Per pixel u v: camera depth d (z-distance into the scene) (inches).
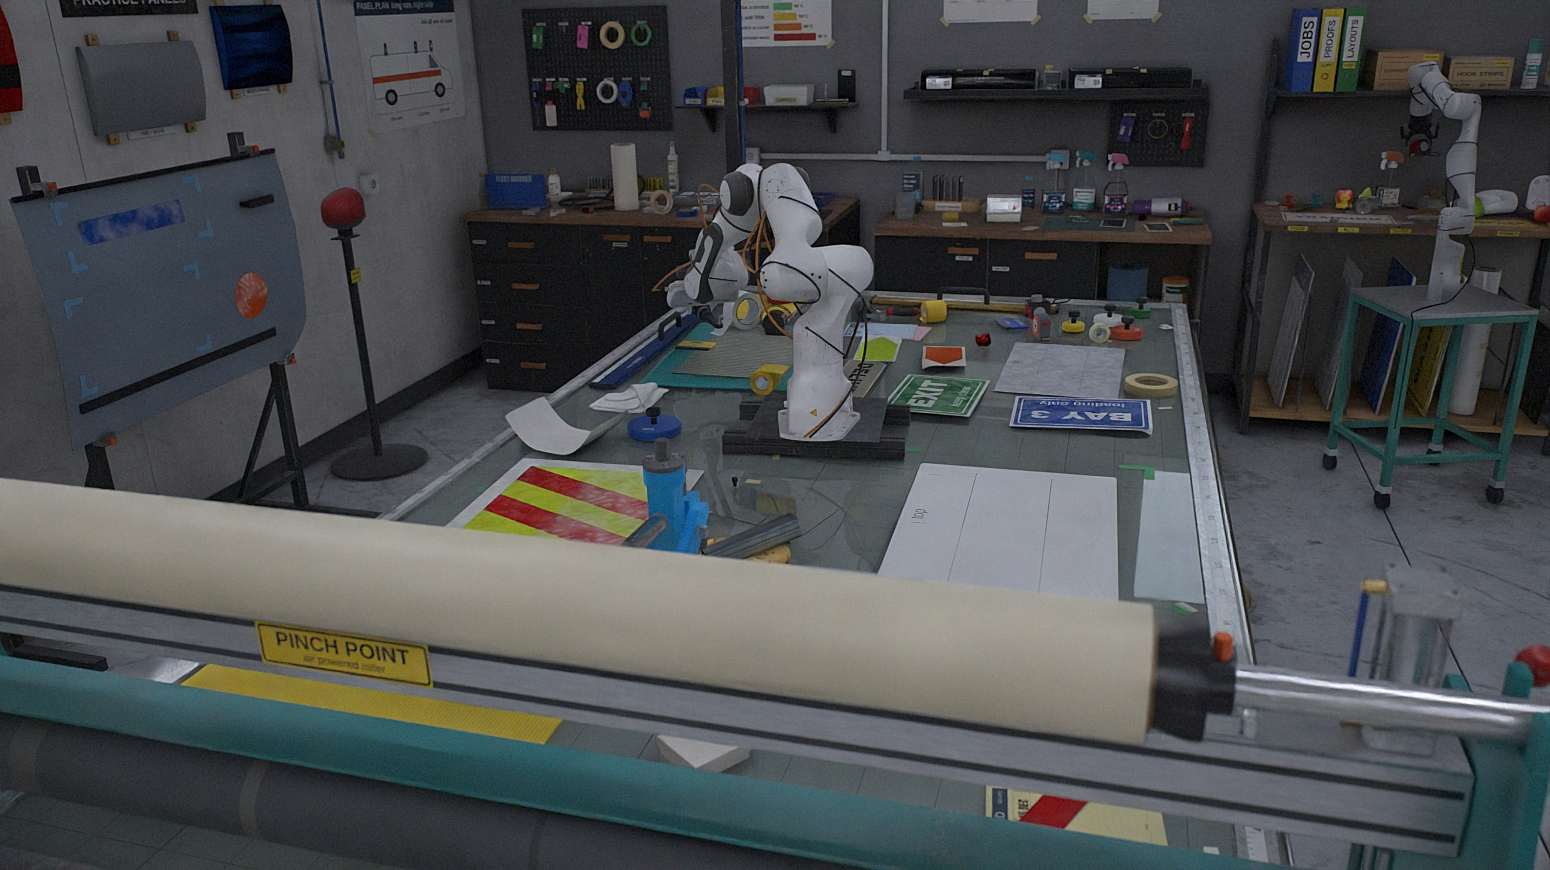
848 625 35.13
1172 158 208.65
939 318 139.20
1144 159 209.44
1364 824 36.24
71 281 130.44
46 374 147.86
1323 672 130.57
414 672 45.34
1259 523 166.94
